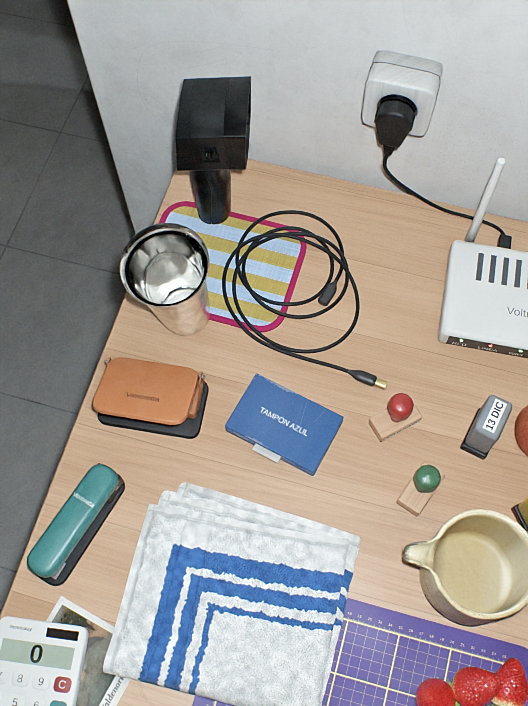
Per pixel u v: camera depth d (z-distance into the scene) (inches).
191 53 34.38
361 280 36.26
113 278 70.12
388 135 31.95
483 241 37.01
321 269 36.51
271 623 29.68
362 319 35.48
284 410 33.12
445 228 37.31
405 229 37.31
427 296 35.90
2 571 60.16
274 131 37.59
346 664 29.66
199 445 33.26
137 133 40.70
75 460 33.06
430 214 37.63
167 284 34.83
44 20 82.49
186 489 32.24
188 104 30.98
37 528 31.95
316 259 36.72
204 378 32.99
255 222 37.19
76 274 70.33
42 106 77.90
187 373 32.80
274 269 36.39
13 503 62.25
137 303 35.93
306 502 32.25
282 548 30.89
